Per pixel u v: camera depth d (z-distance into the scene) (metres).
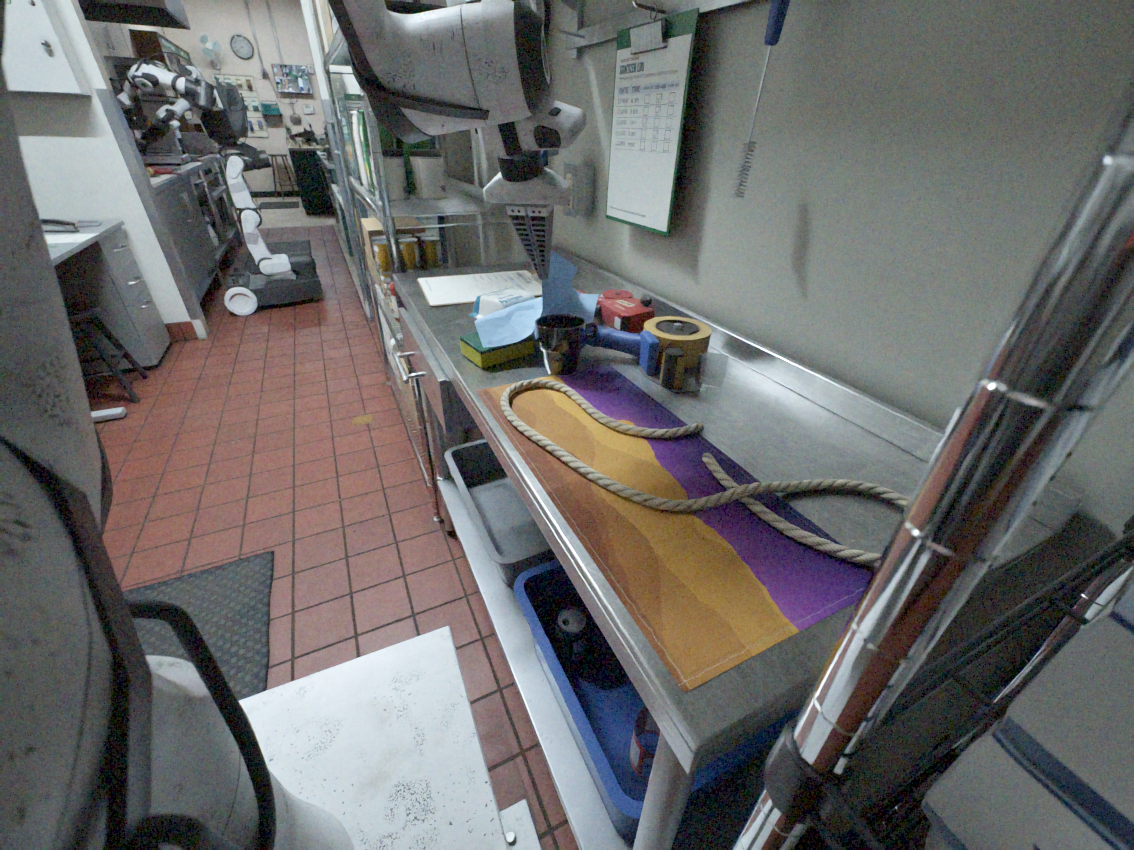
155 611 0.175
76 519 0.139
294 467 1.979
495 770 1.059
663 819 0.450
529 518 1.368
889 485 0.515
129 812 0.121
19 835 0.087
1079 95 0.404
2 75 0.112
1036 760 0.156
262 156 3.336
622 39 0.856
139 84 2.785
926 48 0.491
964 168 0.484
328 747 0.394
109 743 0.125
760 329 0.764
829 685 0.193
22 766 0.091
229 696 0.203
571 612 0.966
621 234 1.061
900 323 0.570
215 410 2.358
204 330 3.120
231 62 8.083
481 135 0.571
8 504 0.122
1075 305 0.104
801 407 0.660
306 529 1.677
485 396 0.667
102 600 0.133
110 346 2.585
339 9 0.355
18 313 0.141
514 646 1.034
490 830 0.349
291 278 3.788
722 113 0.740
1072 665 0.142
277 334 3.225
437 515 1.708
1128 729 0.133
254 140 8.681
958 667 0.284
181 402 2.418
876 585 0.164
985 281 0.488
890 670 0.169
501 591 1.156
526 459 0.541
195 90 2.884
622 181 0.942
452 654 0.465
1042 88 0.422
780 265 0.704
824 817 0.227
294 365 2.816
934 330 0.539
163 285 2.917
